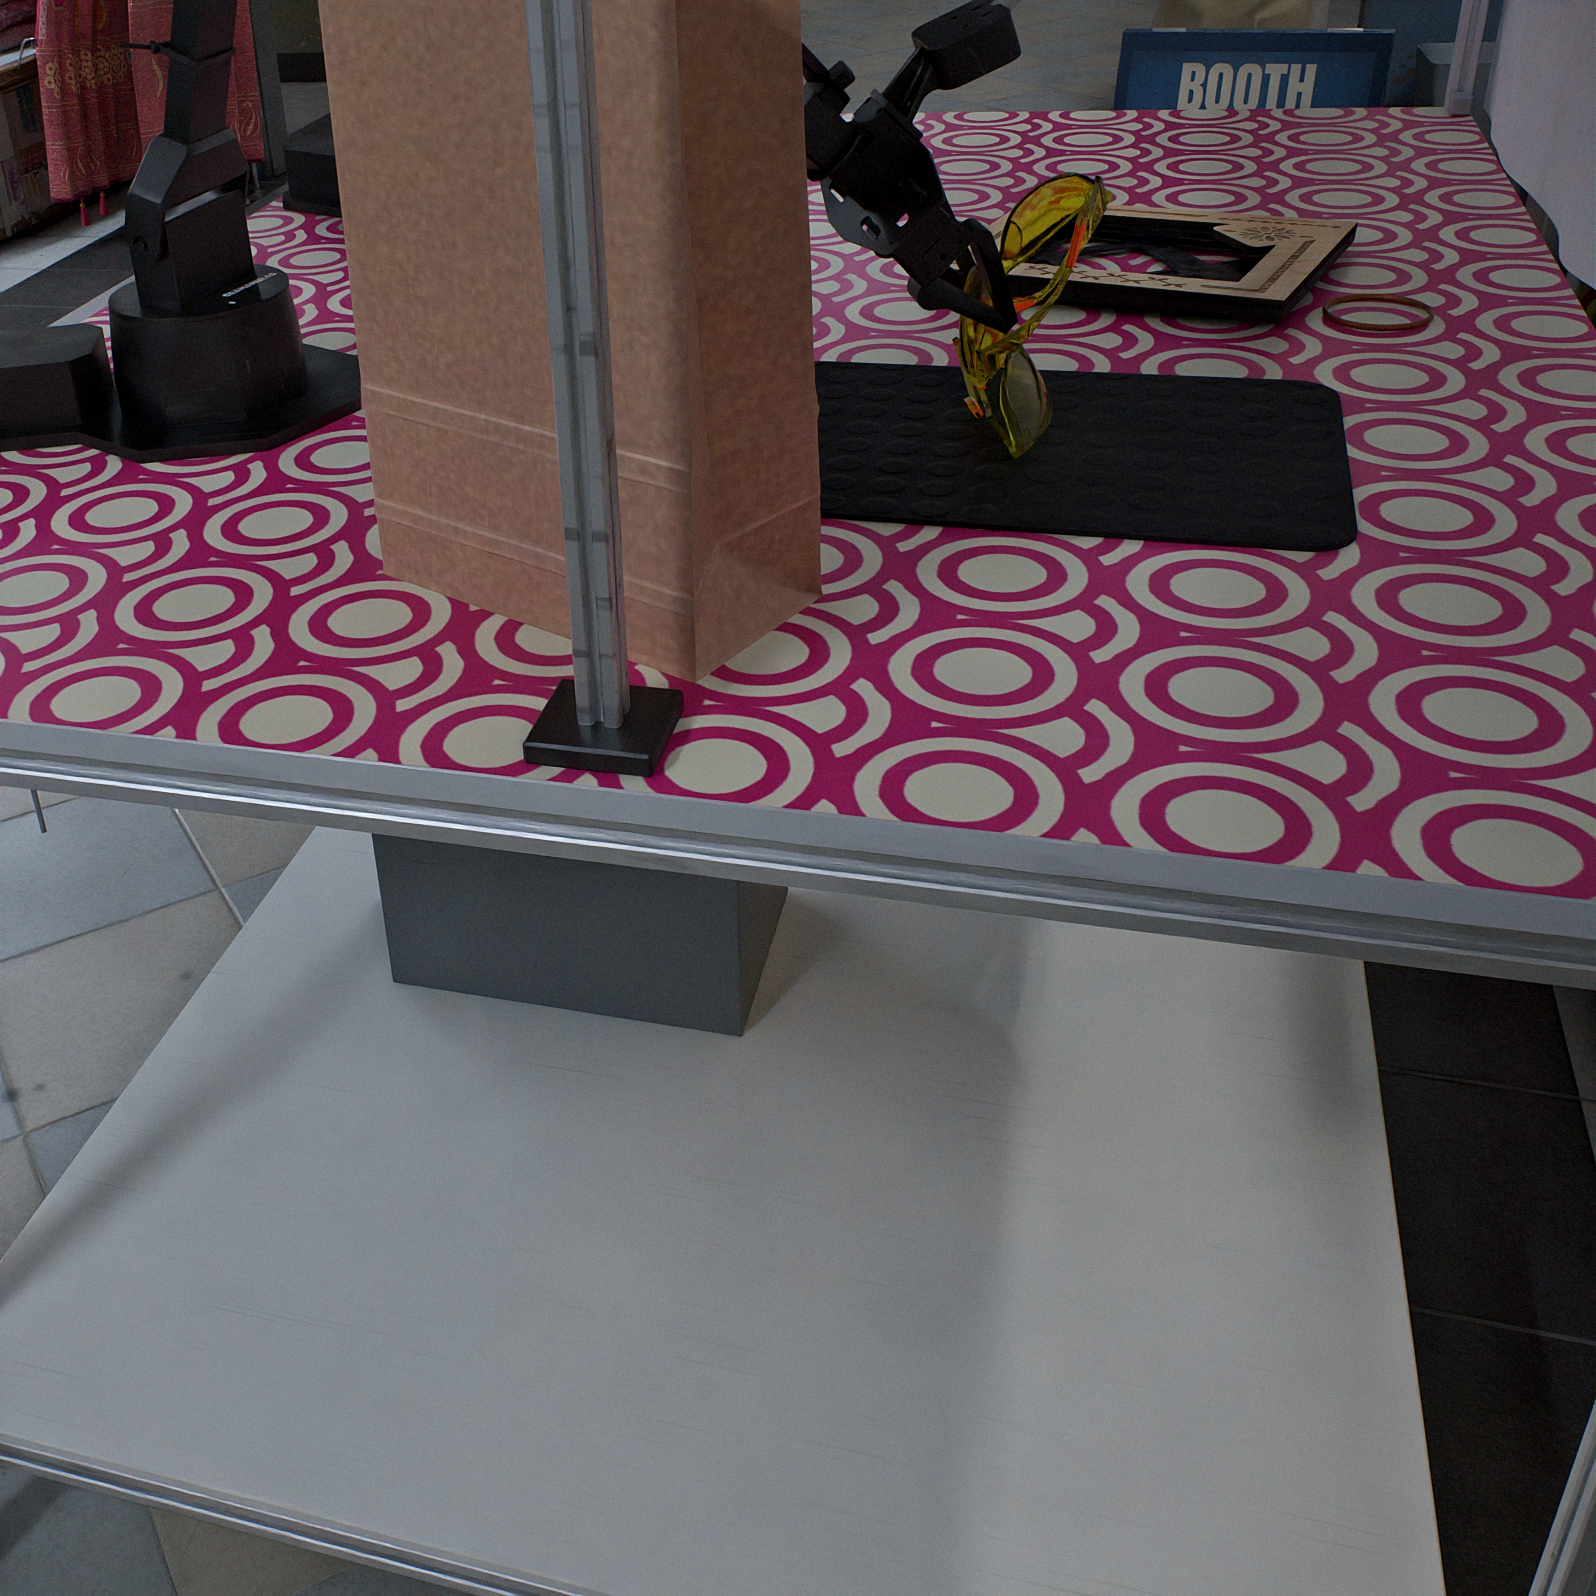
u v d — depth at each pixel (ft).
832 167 3.161
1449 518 3.015
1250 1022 4.845
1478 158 4.947
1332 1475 3.647
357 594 3.100
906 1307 4.104
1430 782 2.344
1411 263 4.202
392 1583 4.399
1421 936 2.263
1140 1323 4.012
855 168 3.177
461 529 2.962
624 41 2.325
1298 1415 3.775
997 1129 4.572
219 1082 4.970
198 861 7.248
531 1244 4.361
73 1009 6.474
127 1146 4.776
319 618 3.030
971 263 3.450
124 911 6.984
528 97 2.473
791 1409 3.889
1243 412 3.464
